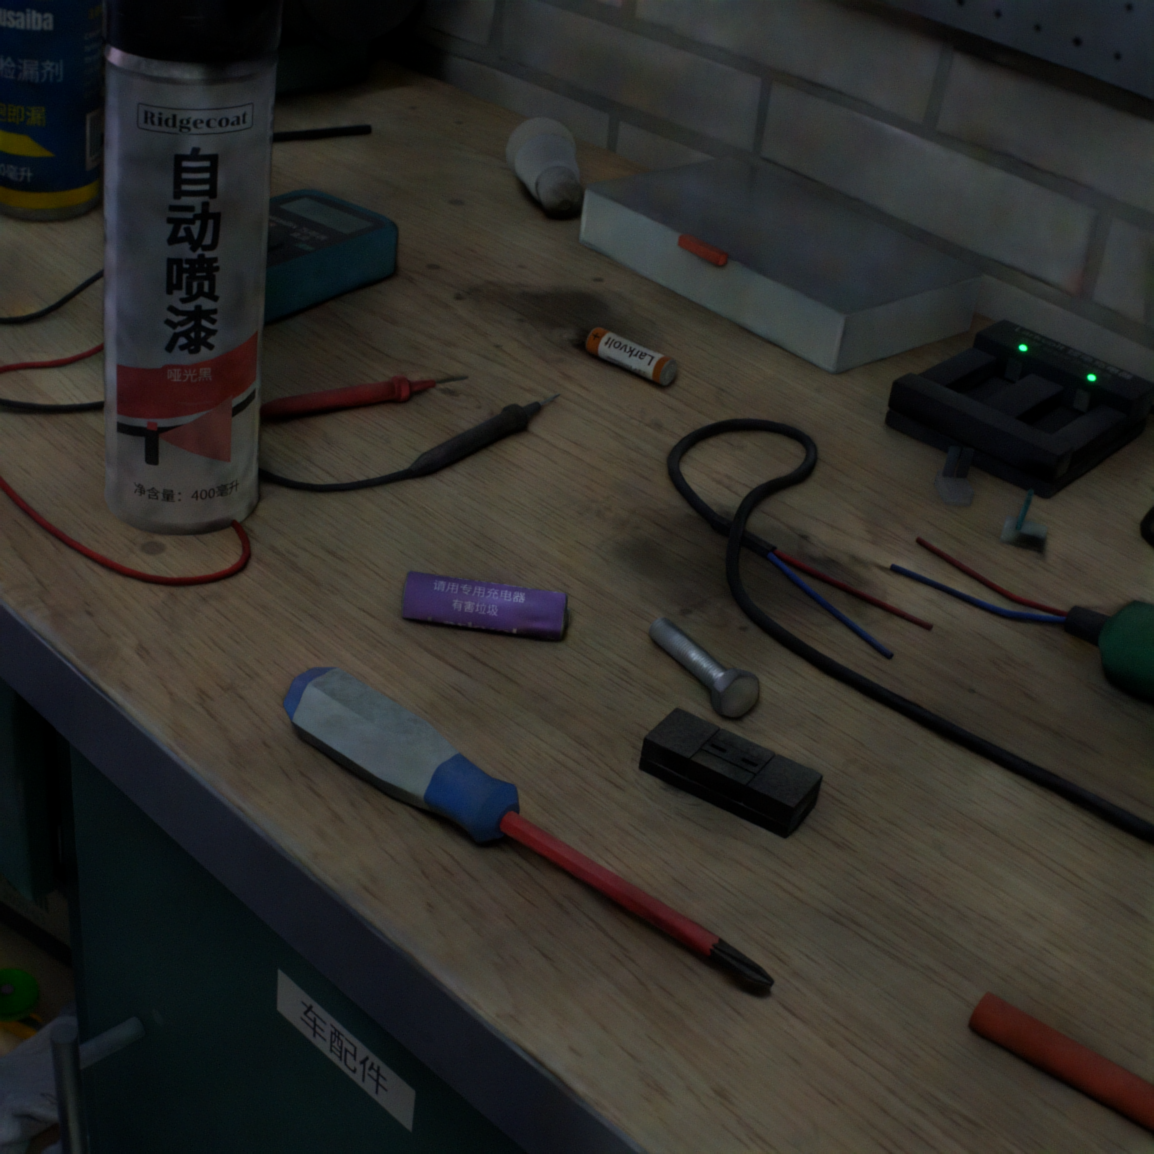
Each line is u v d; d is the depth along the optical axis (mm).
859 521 799
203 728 618
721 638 705
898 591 751
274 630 673
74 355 836
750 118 1130
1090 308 1001
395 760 585
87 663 642
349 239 932
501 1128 533
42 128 959
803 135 1103
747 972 528
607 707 657
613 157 1188
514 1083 519
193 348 677
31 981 1338
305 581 704
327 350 884
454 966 534
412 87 1274
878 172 1072
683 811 611
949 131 1026
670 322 962
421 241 1020
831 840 606
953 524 807
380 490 772
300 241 923
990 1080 517
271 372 856
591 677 672
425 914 552
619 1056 511
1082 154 969
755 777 608
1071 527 819
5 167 974
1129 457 892
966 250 1049
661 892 574
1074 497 846
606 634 698
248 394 708
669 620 712
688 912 567
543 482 795
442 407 845
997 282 1039
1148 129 935
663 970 543
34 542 705
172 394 687
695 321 967
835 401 903
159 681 637
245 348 693
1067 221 990
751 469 829
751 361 932
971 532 803
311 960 583
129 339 678
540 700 656
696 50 1144
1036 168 996
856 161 1081
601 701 660
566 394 872
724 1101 500
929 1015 538
